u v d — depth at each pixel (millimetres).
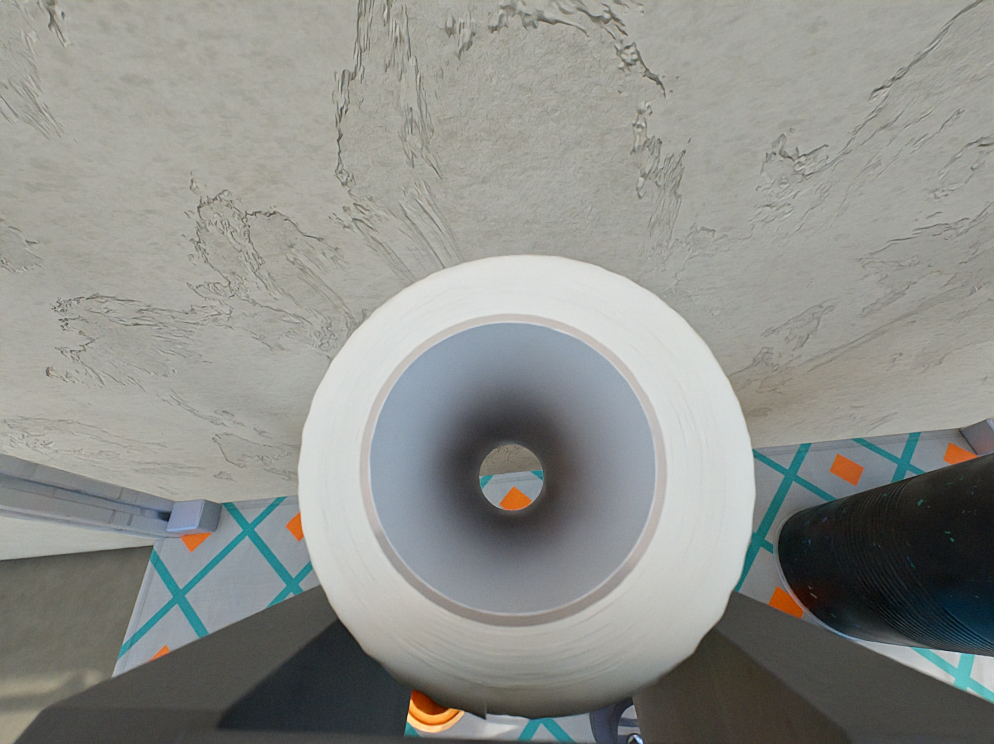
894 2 166
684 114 199
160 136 189
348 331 331
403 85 178
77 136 186
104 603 1035
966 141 225
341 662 61
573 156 213
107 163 198
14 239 231
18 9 148
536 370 84
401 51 167
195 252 249
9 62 161
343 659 62
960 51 185
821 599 291
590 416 85
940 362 474
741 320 363
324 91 178
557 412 110
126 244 240
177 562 369
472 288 63
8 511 263
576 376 74
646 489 56
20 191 207
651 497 54
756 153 220
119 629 1002
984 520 186
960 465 216
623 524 61
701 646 59
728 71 184
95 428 450
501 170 217
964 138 223
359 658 68
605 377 64
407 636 50
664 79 184
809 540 299
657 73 182
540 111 192
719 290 323
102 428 451
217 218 229
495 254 270
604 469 84
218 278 269
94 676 956
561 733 290
